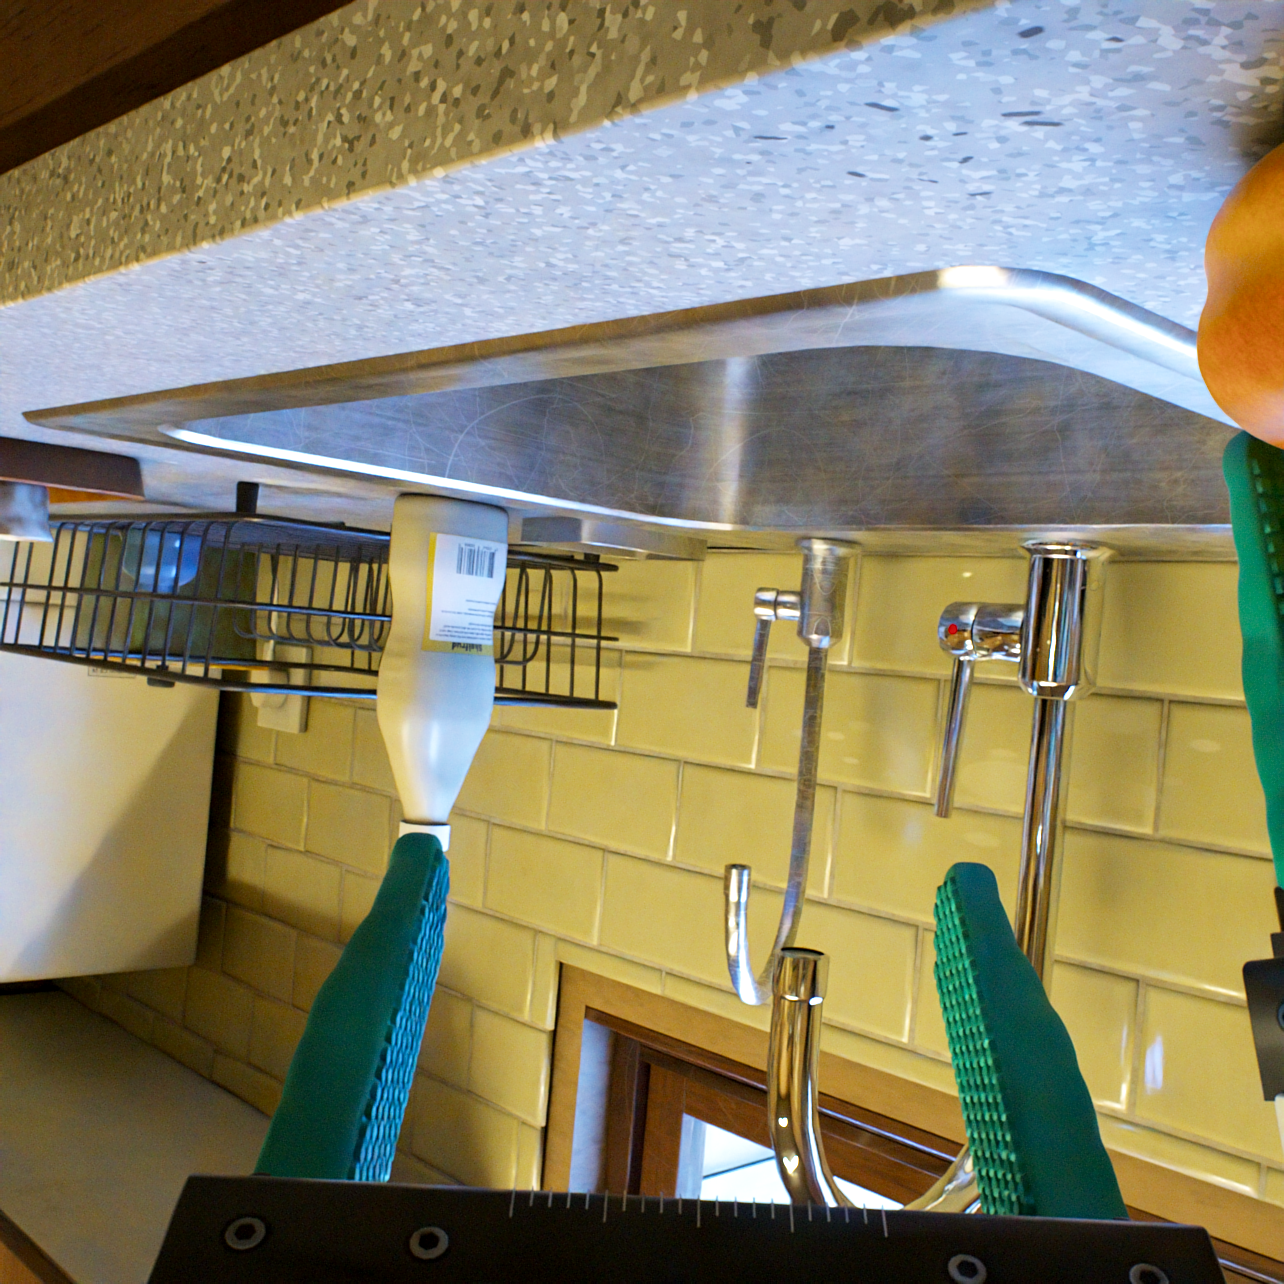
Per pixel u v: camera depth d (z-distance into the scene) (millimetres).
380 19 276
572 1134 1164
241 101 316
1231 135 208
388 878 225
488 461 802
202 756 1537
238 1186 157
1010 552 859
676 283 320
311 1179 158
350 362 450
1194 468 683
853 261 290
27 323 437
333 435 735
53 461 775
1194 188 231
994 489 763
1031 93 200
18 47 538
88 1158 1337
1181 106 199
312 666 1361
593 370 417
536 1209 156
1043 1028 202
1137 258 271
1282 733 229
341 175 283
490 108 248
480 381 452
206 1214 153
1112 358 343
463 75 255
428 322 384
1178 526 690
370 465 752
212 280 358
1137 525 704
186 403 548
